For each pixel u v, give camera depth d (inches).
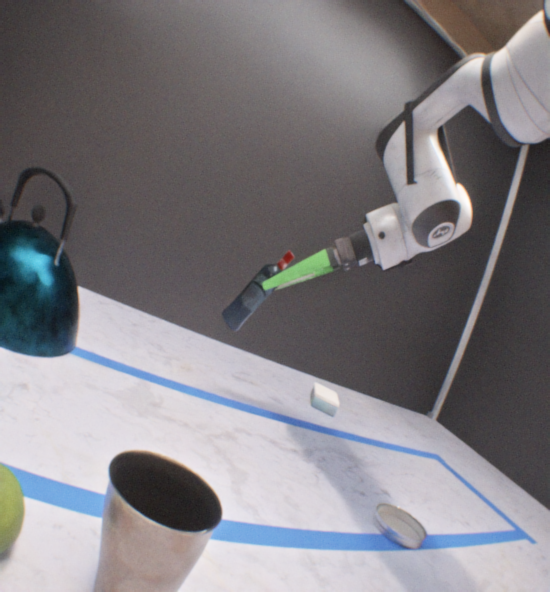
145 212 41.27
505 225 59.03
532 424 47.71
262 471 24.91
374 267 52.42
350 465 31.74
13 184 35.71
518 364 52.11
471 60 19.75
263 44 41.25
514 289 55.58
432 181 24.26
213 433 26.59
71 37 34.30
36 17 32.37
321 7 42.28
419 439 47.78
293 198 46.55
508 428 50.81
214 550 16.45
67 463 16.70
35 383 20.88
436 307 57.87
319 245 48.99
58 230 38.46
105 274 41.19
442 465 41.93
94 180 38.69
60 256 25.37
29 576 10.51
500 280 58.18
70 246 39.26
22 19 31.86
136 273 42.34
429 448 46.00
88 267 40.40
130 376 28.20
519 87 16.49
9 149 34.75
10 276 22.16
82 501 15.12
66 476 15.92
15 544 11.27
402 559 21.60
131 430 22.07
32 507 13.24
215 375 36.79
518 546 28.82
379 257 29.26
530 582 23.35
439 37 48.41
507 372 53.39
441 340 59.74
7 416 17.00
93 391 23.69
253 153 43.79
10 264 22.33
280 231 46.90
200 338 45.06
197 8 37.94
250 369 43.35
